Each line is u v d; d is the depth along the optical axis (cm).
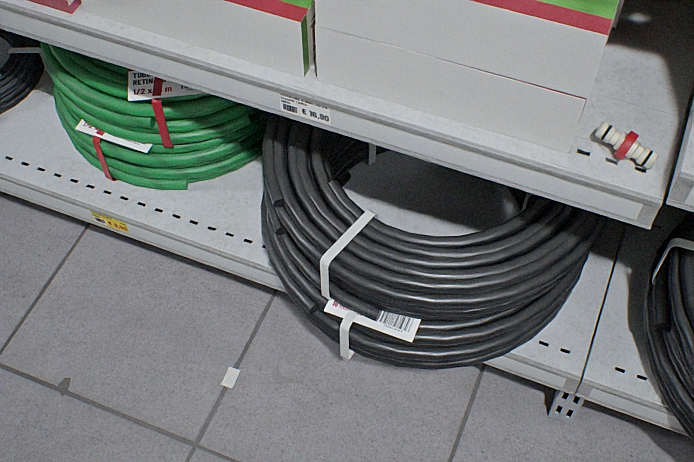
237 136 111.0
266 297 124.0
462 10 70.8
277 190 96.3
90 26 88.5
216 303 123.6
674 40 86.7
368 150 115.6
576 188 78.8
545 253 91.6
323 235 93.2
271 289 124.8
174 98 102.8
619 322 104.4
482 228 112.0
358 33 77.1
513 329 96.7
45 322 122.1
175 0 82.8
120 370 118.0
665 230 111.6
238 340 120.3
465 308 92.1
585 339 103.2
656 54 85.7
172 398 115.7
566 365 101.4
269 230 104.8
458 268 91.1
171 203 114.6
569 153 79.0
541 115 76.5
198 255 113.3
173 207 114.3
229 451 111.7
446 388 116.1
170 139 107.6
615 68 84.7
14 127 122.0
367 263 91.2
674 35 87.1
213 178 116.3
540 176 79.4
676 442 111.8
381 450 111.6
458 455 111.1
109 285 125.4
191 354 119.2
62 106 115.2
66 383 116.9
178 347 119.8
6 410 115.0
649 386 99.9
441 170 117.3
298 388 116.3
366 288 91.6
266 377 117.3
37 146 120.1
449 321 96.1
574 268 99.8
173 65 87.6
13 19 92.1
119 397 115.8
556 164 78.3
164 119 103.7
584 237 93.3
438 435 112.6
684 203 74.9
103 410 114.9
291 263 100.5
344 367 118.0
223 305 123.4
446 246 92.5
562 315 105.0
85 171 117.6
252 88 85.6
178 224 112.8
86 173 117.5
